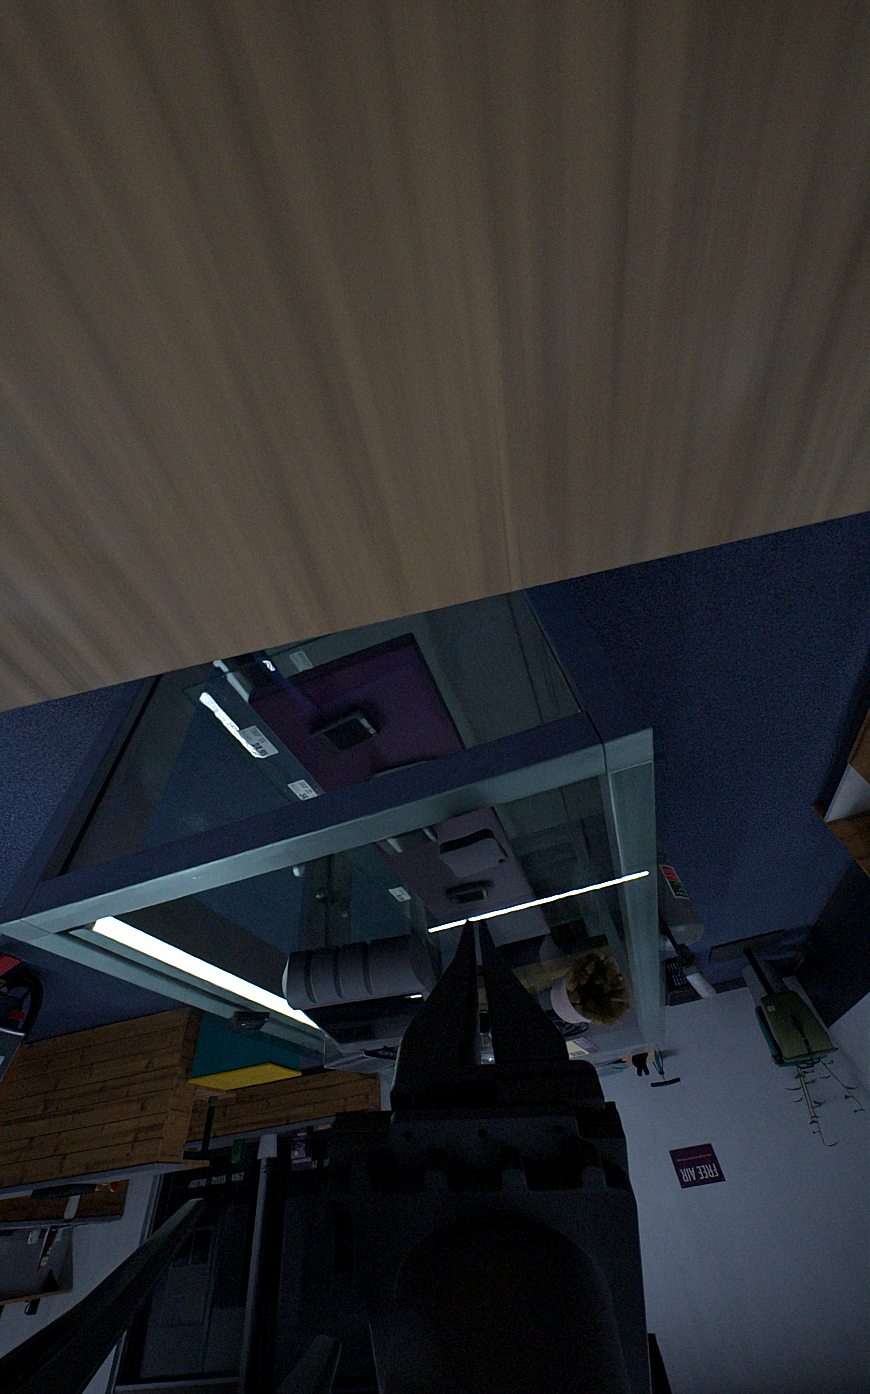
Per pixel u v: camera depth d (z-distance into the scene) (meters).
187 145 0.102
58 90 0.095
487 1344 0.094
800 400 0.151
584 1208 0.115
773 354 0.141
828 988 3.655
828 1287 3.035
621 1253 0.115
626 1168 0.119
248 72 0.096
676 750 1.888
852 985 3.284
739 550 1.309
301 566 0.171
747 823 2.360
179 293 0.118
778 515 0.178
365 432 0.144
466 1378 0.090
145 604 0.174
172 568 0.166
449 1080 0.133
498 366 0.137
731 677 1.644
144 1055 3.065
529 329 0.131
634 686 1.621
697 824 2.307
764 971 3.977
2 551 0.155
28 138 0.098
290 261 0.116
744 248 0.124
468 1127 0.121
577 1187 0.115
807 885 3.012
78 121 0.098
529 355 0.136
